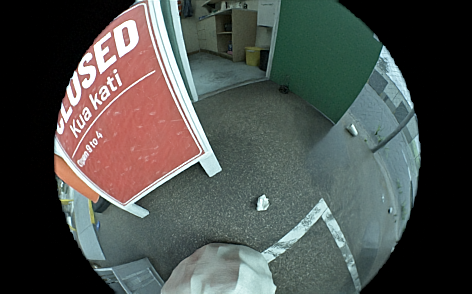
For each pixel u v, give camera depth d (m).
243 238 0.404
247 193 0.501
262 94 0.855
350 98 0.466
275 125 0.690
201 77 1.045
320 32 0.279
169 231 0.399
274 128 0.678
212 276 0.159
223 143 0.624
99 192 0.187
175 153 0.351
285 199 0.483
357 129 0.743
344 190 0.475
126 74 0.127
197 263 0.198
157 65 0.168
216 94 0.852
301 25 0.326
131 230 0.357
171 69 0.197
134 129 0.222
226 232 0.417
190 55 1.804
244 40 1.019
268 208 0.467
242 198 0.490
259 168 0.557
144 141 0.260
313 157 0.585
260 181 0.527
